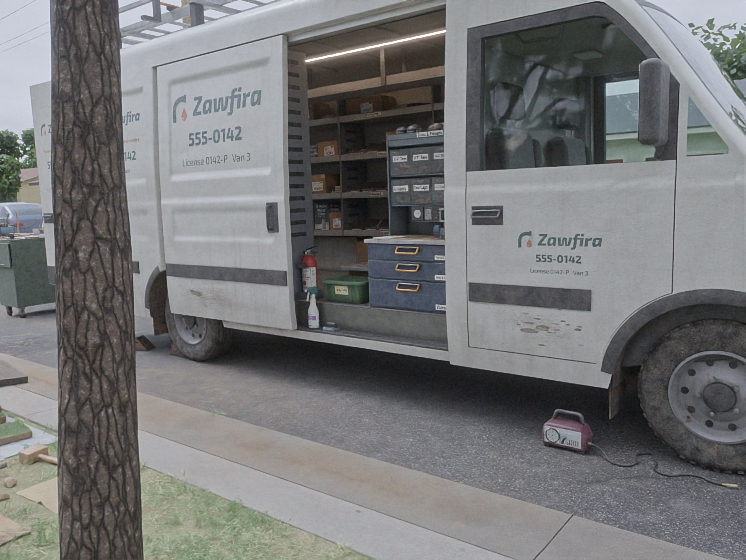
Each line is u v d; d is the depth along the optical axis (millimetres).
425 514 2537
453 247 3377
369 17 3653
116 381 1606
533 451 3110
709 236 2636
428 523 2461
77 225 1571
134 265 5247
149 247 5095
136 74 5006
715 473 2807
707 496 2602
